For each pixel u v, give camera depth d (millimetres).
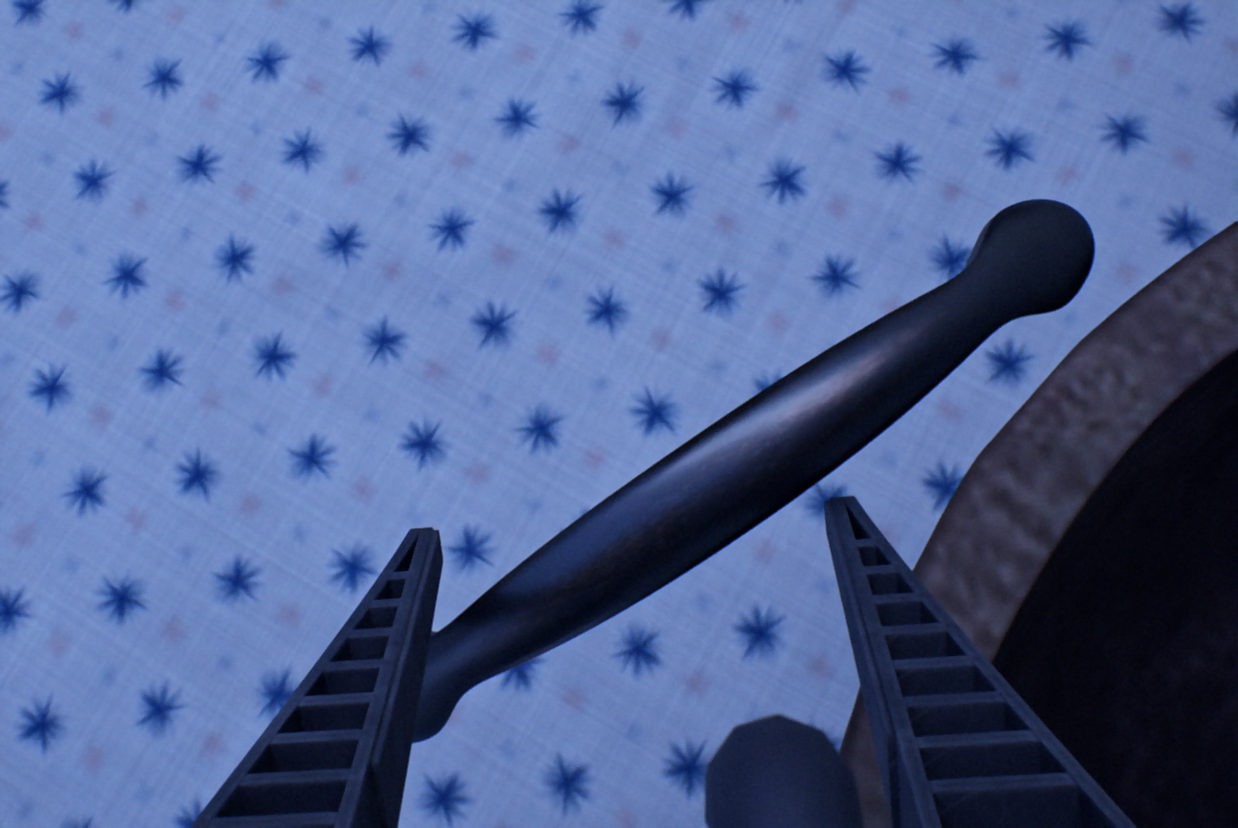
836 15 543
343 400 516
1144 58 527
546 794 471
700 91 539
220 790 212
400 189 538
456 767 476
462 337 519
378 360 519
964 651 223
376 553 499
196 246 539
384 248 532
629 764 471
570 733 476
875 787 312
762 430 263
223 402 520
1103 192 513
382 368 518
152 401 522
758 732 67
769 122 533
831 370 265
